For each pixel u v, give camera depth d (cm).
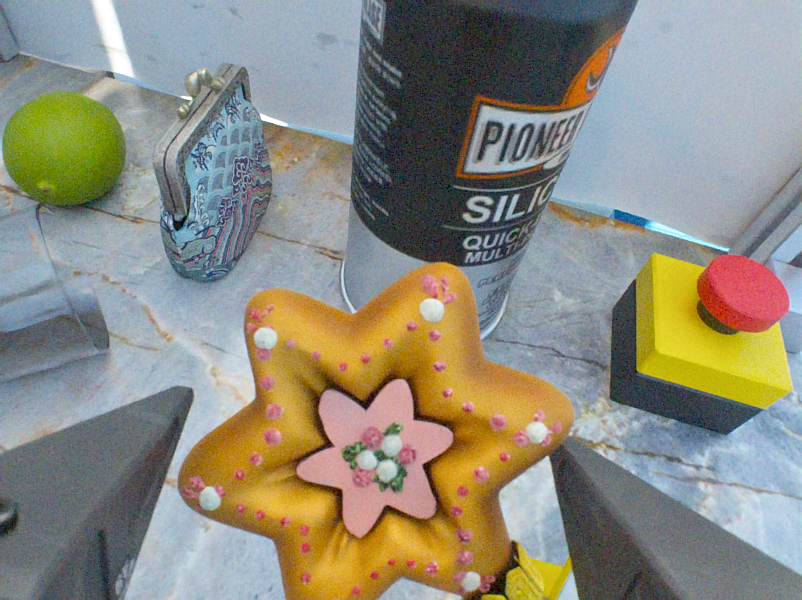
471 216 21.6
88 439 8.7
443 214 21.6
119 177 34.6
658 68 31.2
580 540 10.4
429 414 10.8
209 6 35.3
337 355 10.4
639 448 28.0
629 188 38.0
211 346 28.2
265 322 10.4
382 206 22.9
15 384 25.4
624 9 16.6
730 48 29.6
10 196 32.4
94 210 32.6
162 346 27.8
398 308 10.6
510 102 17.5
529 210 22.6
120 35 38.6
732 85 30.9
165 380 26.7
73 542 6.4
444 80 17.3
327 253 33.1
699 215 37.6
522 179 20.6
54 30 39.0
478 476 10.4
